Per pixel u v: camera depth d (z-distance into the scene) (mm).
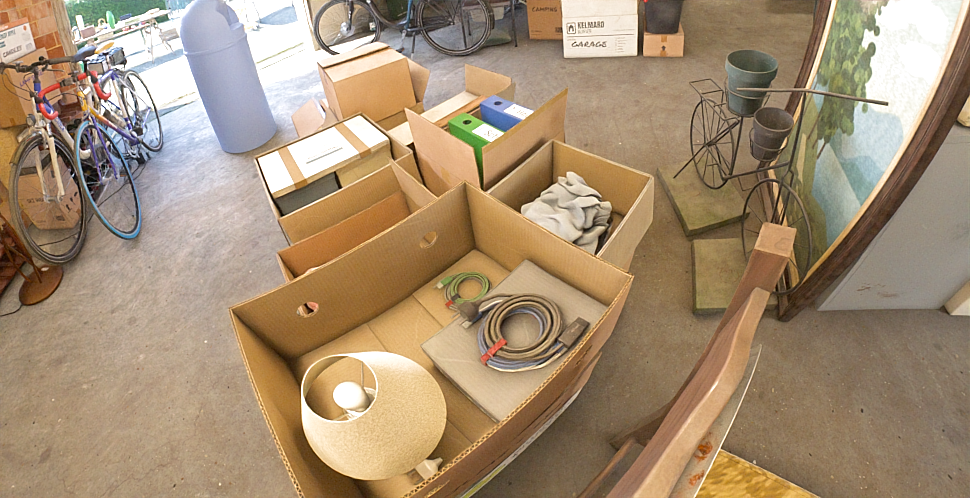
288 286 415
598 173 844
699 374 130
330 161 1102
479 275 597
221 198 1500
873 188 335
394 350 447
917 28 306
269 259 1117
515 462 335
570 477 266
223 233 1243
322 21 4021
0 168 809
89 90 1244
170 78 3575
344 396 207
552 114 984
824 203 512
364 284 509
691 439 66
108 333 532
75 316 528
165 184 1574
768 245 152
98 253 909
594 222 706
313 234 866
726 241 777
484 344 358
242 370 588
